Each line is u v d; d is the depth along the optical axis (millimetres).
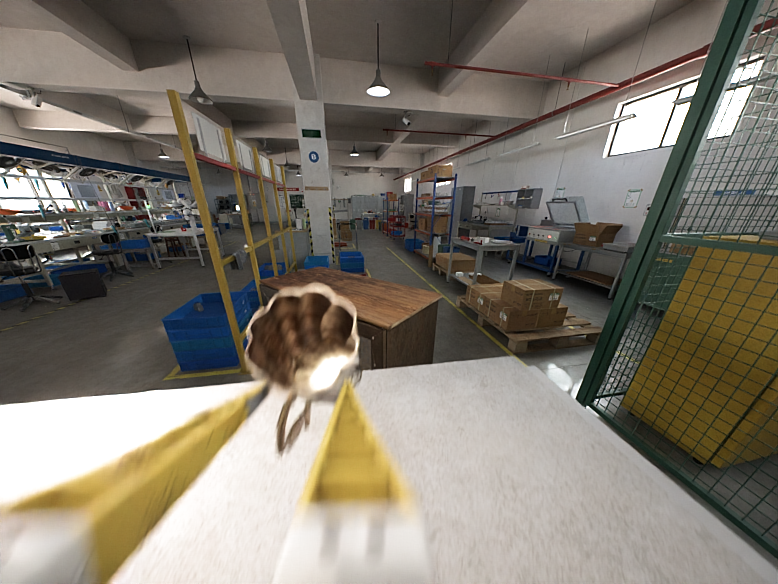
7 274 2941
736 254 1092
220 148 1793
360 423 105
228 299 1727
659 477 401
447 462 422
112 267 4372
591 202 4369
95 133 8790
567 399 564
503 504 362
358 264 4377
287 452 437
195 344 1906
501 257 5966
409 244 7003
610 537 326
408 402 550
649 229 1151
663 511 354
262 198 2760
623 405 1594
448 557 307
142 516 71
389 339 1041
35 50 3597
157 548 313
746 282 1070
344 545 52
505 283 2481
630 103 3763
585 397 1531
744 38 853
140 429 479
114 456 83
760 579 287
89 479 71
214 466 413
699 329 1225
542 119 4841
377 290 1384
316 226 5169
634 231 3760
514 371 654
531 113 5187
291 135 7834
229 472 404
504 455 434
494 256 6209
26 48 3573
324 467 77
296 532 55
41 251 3588
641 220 3663
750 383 1077
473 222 7077
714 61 915
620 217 3935
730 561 303
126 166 5277
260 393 143
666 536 327
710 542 320
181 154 10504
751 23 838
